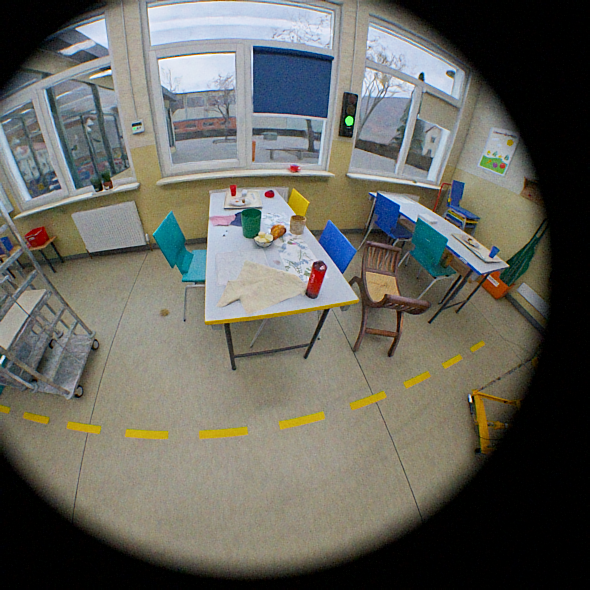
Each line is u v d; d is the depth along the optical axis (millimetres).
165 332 1540
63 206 1905
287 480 762
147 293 1886
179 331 1552
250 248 1143
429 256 1353
